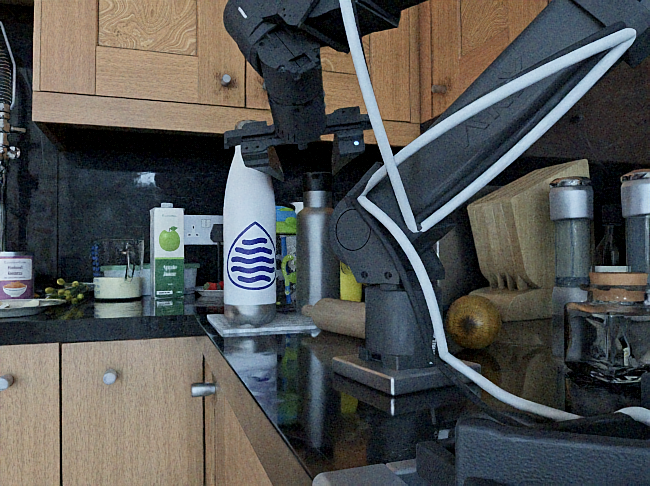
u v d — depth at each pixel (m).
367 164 1.658
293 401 0.335
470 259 0.864
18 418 0.774
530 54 0.320
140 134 1.433
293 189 1.575
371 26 0.440
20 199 1.331
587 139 0.839
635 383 0.371
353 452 0.247
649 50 0.318
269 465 0.296
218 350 0.527
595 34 0.276
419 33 1.367
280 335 0.615
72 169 1.373
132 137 1.425
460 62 1.189
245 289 0.669
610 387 0.361
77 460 0.799
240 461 0.516
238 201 0.673
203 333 0.674
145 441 0.833
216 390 0.704
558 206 0.671
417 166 0.367
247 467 0.478
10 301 0.919
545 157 0.931
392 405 0.325
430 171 0.361
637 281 0.378
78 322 0.787
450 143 0.352
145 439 0.833
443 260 0.846
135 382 0.830
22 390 0.777
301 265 0.777
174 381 0.850
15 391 0.774
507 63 0.329
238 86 1.202
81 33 1.093
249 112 1.214
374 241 0.371
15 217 1.326
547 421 0.290
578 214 0.657
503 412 0.308
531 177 0.827
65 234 1.364
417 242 0.367
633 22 0.275
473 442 0.178
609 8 0.284
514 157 0.311
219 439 0.675
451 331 0.508
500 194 0.796
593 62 0.285
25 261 0.989
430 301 0.339
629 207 0.613
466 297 0.513
